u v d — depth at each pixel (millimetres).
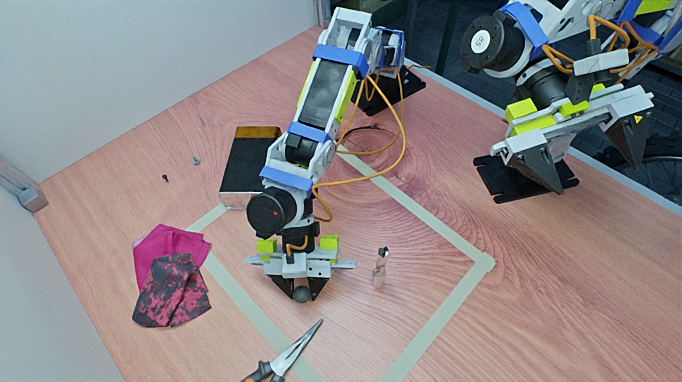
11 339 401
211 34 919
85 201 781
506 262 681
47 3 636
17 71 661
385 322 621
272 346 601
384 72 888
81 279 675
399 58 831
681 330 600
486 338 602
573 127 425
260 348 599
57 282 622
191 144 874
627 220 728
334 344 601
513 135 441
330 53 560
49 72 702
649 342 591
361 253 698
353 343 602
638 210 742
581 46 2591
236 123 914
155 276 635
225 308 640
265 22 1022
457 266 678
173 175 819
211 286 664
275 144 527
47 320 500
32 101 708
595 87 444
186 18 846
